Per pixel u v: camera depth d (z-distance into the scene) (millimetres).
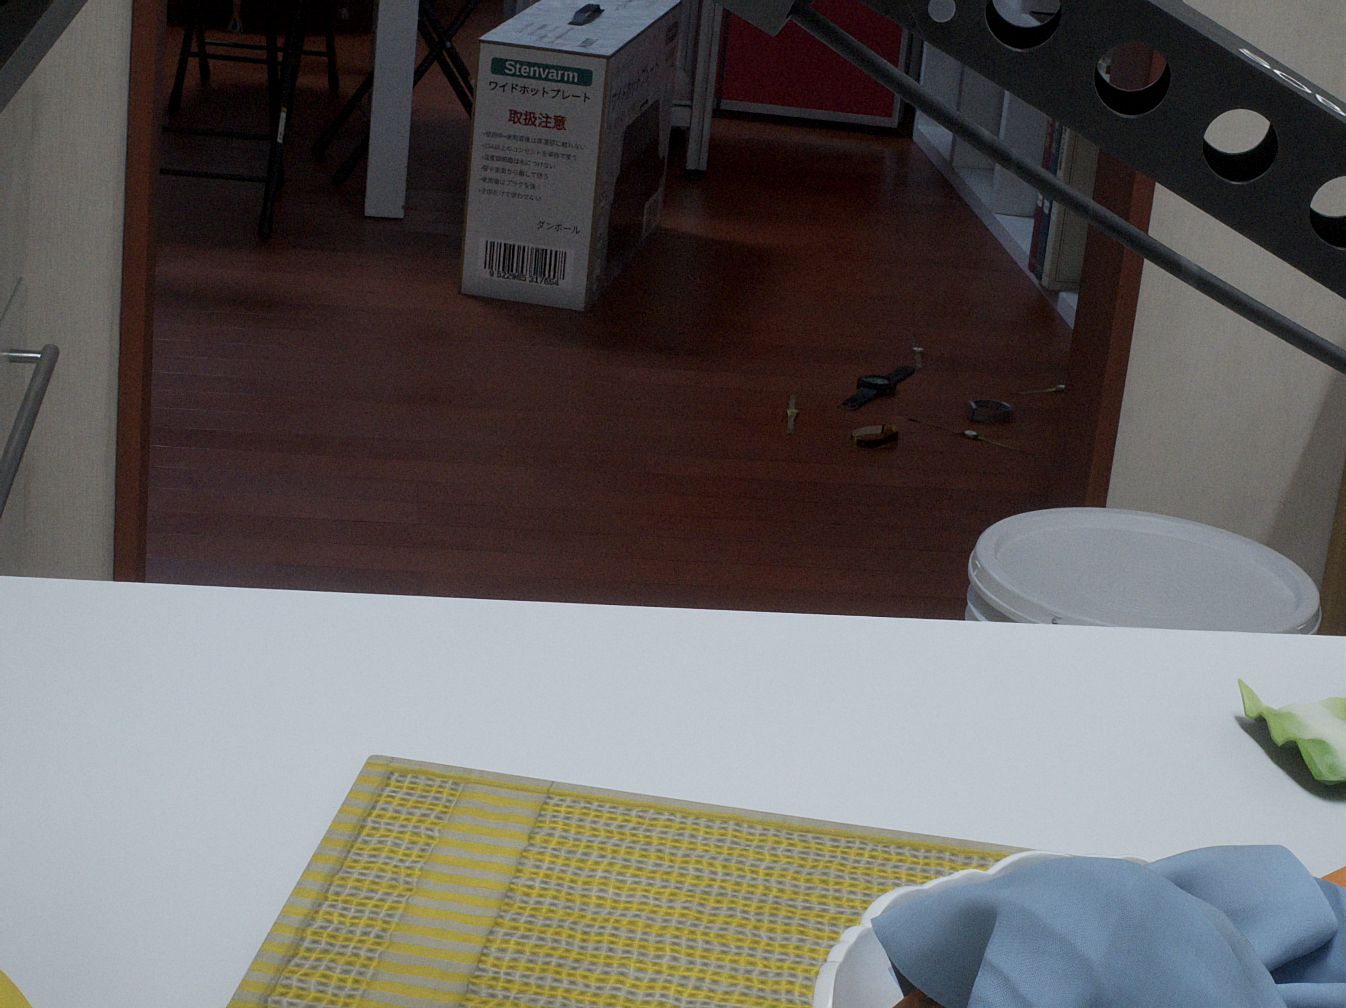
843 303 4437
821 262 4674
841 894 977
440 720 1091
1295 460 2904
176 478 3364
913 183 5329
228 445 3497
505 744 1076
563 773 1056
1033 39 593
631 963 916
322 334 3995
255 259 4347
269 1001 868
